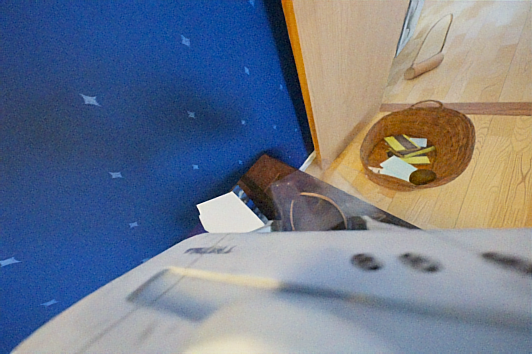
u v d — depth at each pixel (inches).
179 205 17.60
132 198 13.87
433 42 48.59
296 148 31.85
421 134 28.87
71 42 8.56
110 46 9.58
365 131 37.53
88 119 10.14
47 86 8.58
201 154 16.99
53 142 9.50
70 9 8.15
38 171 9.54
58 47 8.34
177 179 16.18
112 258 14.73
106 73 9.90
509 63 30.69
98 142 10.90
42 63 8.20
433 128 26.66
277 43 18.22
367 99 30.63
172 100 13.04
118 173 12.42
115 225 13.77
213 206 11.94
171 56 11.84
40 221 10.44
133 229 15.03
